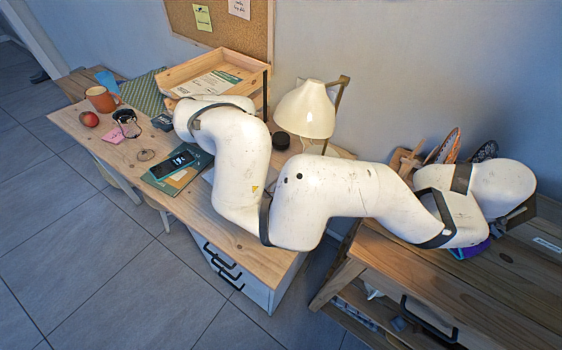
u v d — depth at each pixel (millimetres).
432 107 677
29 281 1202
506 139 624
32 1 1819
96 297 1176
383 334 1048
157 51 1287
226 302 1200
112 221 1446
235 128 298
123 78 1709
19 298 1151
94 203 1519
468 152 700
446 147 658
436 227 304
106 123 953
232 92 747
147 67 1461
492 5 486
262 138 313
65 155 1766
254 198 352
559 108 528
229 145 306
